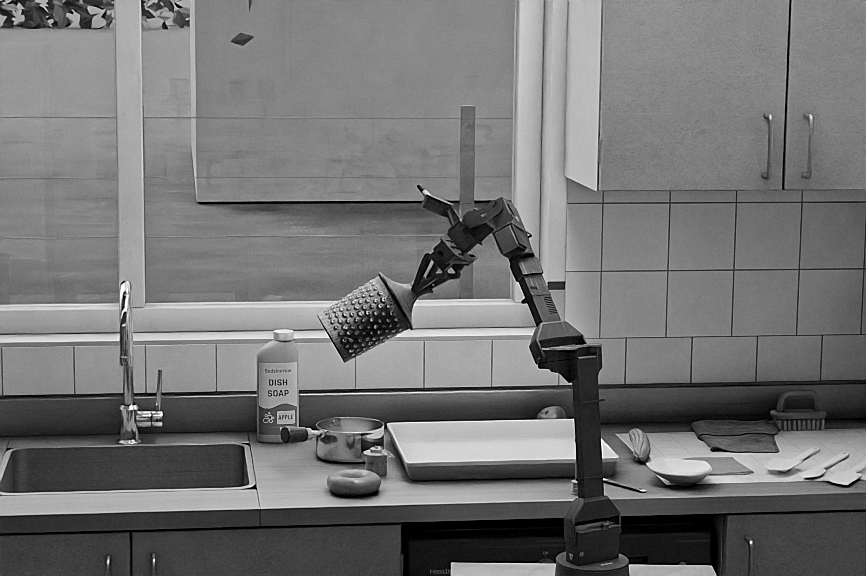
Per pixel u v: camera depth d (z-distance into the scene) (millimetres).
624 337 4129
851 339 4202
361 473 3575
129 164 4016
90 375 3981
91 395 3991
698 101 3714
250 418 4027
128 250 4045
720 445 3901
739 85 3720
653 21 3676
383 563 3489
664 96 3703
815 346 4193
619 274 4105
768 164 3715
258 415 3926
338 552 3473
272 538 3452
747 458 3840
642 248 4102
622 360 4136
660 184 3730
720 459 3806
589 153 3794
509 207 3308
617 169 3713
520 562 3565
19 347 3951
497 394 4094
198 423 4014
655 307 4128
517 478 3665
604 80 3681
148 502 3465
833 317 4188
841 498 3586
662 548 3600
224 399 4013
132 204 4031
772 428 4040
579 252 4084
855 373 4216
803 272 4161
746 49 3711
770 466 3717
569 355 3153
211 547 3439
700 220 4110
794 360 4191
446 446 3902
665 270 4117
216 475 3926
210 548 3439
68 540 3400
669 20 3680
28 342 3955
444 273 3309
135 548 3420
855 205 4153
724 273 4137
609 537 3176
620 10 3664
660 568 3409
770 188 3762
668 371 4155
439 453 3842
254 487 3595
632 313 4123
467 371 4092
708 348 4159
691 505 3547
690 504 3547
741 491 3586
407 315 3321
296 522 3447
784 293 4163
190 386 4014
